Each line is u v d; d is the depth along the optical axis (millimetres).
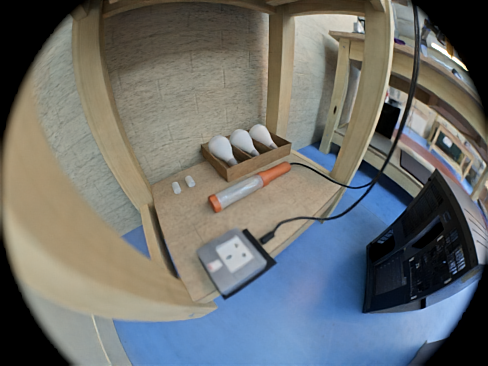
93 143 267
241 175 432
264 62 454
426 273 114
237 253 223
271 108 513
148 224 330
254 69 455
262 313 333
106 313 58
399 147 774
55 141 155
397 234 281
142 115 337
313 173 448
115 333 188
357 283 358
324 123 1021
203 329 289
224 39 318
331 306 321
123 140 250
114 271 70
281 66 374
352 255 441
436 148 1434
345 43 421
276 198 373
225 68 397
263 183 376
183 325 290
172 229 305
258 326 303
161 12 151
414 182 468
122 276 76
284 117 532
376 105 220
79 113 188
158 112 365
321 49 534
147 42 203
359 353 162
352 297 326
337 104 704
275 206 354
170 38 233
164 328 269
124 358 121
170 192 391
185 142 488
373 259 397
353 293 336
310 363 188
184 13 189
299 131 875
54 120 125
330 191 388
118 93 248
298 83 621
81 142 234
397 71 299
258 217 332
